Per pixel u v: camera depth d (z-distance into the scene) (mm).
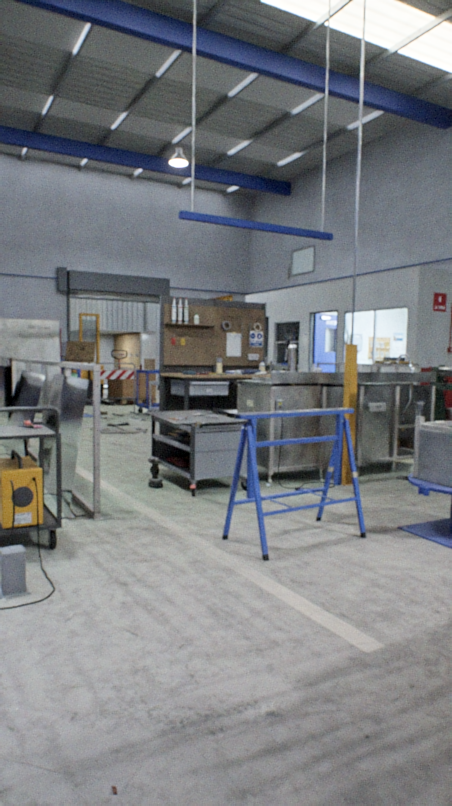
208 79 11128
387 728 1713
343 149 14775
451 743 1652
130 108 12303
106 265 17136
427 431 3567
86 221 16737
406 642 2236
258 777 1504
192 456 4432
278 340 14176
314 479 5201
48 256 16310
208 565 3018
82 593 2636
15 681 1921
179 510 4076
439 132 12298
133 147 14916
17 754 1573
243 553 3212
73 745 1613
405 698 1867
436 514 4099
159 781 1483
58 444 3127
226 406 7460
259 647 2177
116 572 2897
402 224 13309
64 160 15965
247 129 13592
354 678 1978
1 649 2126
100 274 16734
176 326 6961
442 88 11356
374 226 14130
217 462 4558
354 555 3213
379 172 13928
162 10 8960
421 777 1515
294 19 9132
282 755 1589
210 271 18815
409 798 1442
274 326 12669
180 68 10722
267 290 18437
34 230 16066
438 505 4354
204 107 12432
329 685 1933
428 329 9134
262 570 2962
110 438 7486
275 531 3628
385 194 13769
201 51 9219
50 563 3004
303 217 16732
